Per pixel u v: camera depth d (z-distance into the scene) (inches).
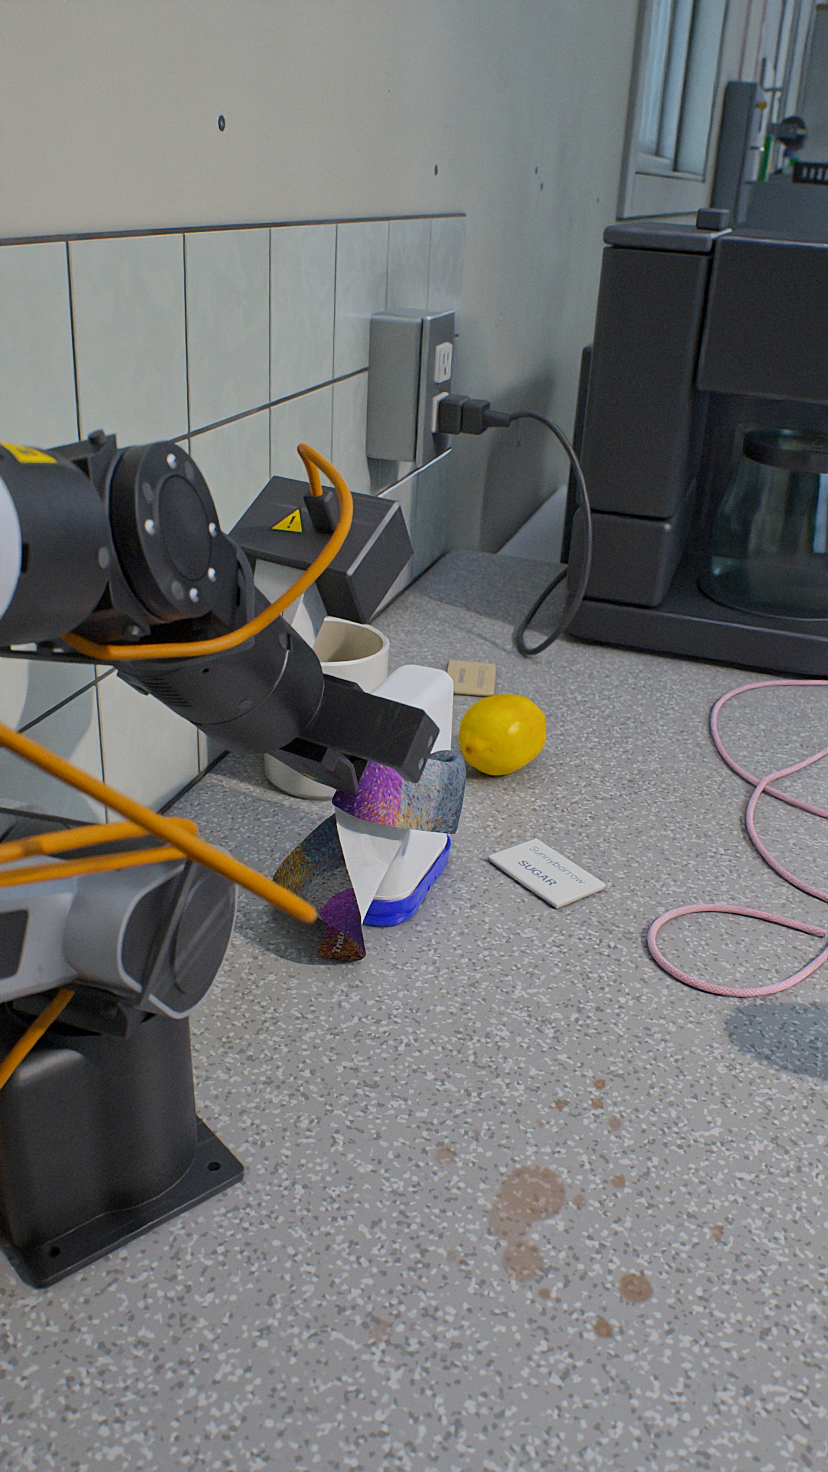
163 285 24.22
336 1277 16.95
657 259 34.56
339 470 35.78
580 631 40.13
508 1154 19.29
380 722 18.72
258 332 28.82
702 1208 18.43
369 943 24.37
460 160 41.96
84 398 22.30
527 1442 14.80
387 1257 17.31
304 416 32.47
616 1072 21.20
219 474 28.25
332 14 29.72
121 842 16.13
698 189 111.02
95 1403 14.96
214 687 16.94
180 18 23.16
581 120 59.73
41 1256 16.77
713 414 48.01
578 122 59.16
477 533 54.50
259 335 28.90
